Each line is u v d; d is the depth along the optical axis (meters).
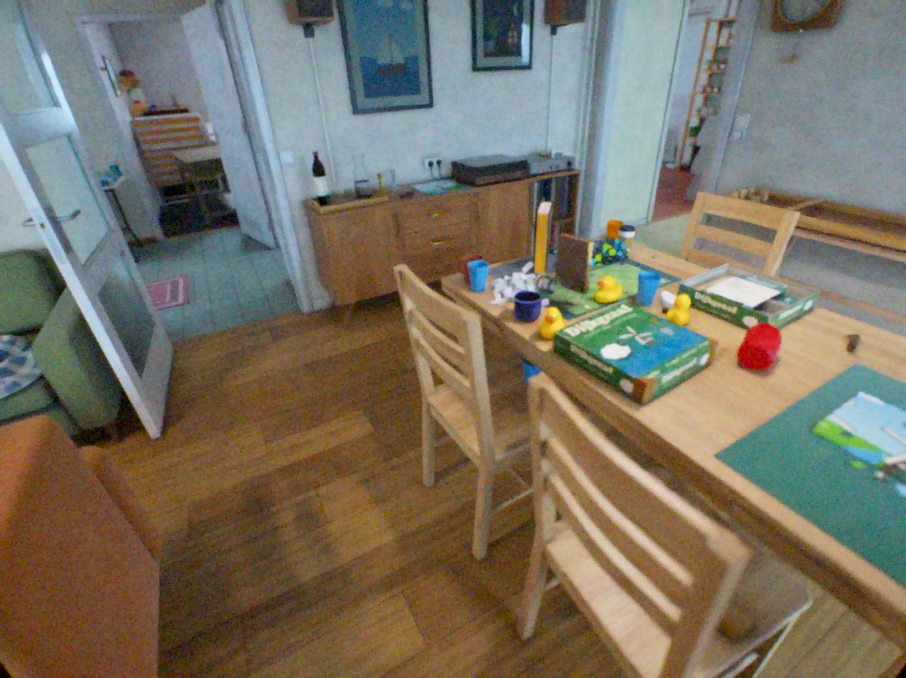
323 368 2.519
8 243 2.165
